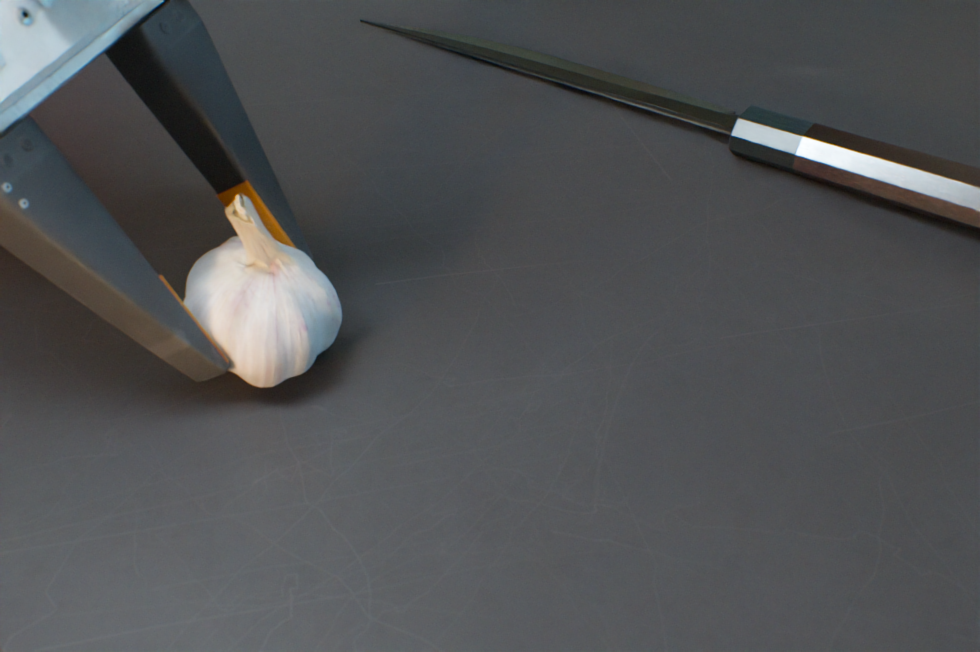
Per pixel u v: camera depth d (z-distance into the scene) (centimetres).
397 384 46.0
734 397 45.7
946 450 43.8
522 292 50.1
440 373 46.5
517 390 45.9
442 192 55.3
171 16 45.3
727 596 39.0
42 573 39.4
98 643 37.4
